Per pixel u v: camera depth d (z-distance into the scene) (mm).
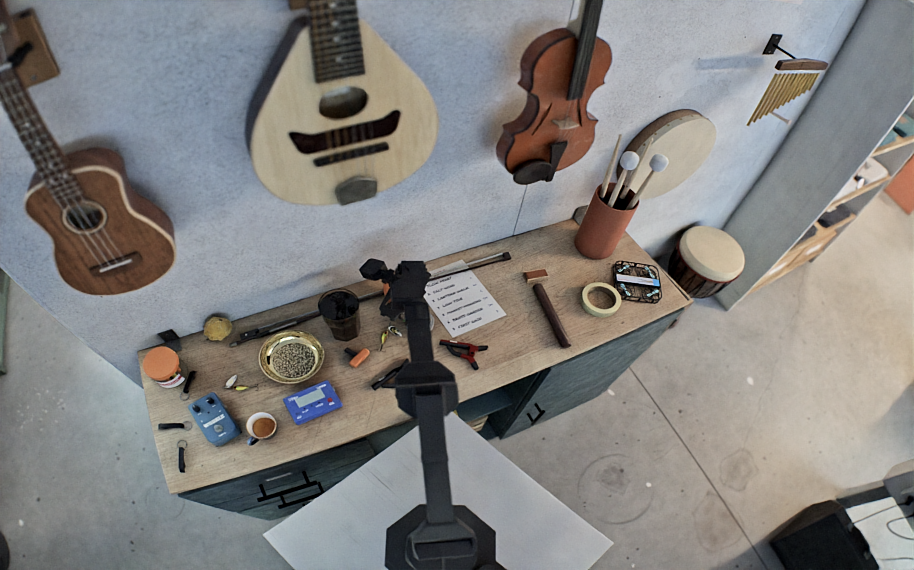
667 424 1894
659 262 2397
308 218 968
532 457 1792
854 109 1276
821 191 1550
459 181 1074
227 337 1107
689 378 2036
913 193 2932
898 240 2811
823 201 1557
